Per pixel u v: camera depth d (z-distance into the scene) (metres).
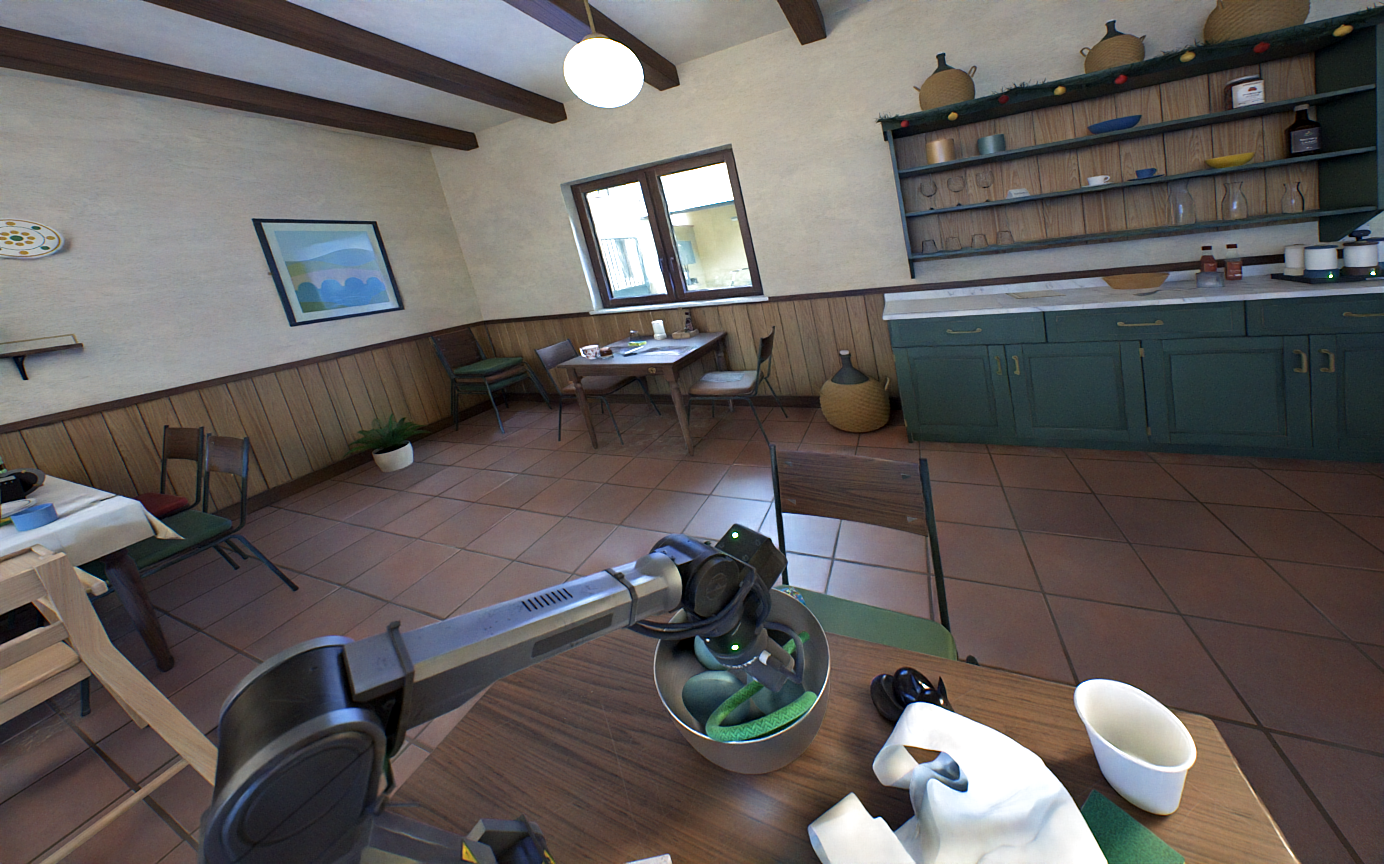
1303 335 1.653
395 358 3.334
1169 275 2.007
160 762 1.145
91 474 2.070
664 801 0.447
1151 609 1.212
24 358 1.894
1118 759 0.389
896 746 0.461
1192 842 0.371
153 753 1.172
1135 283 2.025
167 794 1.065
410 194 3.622
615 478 2.361
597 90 1.469
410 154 3.672
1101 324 1.879
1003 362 2.057
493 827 0.323
